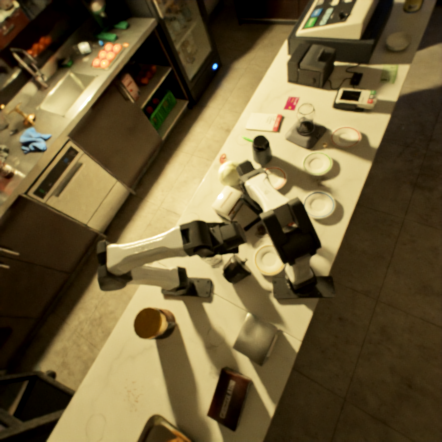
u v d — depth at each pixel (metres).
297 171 1.065
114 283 0.623
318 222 0.954
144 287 1.027
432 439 1.286
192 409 0.811
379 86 1.135
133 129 2.154
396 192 1.832
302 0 2.576
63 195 1.848
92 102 1.752
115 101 1.924
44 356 2.009
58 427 0.893
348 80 1.194
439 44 2.266
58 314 2.132
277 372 0.794
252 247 0.980
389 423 1.350
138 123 2.177
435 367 1.394
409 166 1.886
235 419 0.723
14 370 2.026
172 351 0.899
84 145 1.835
